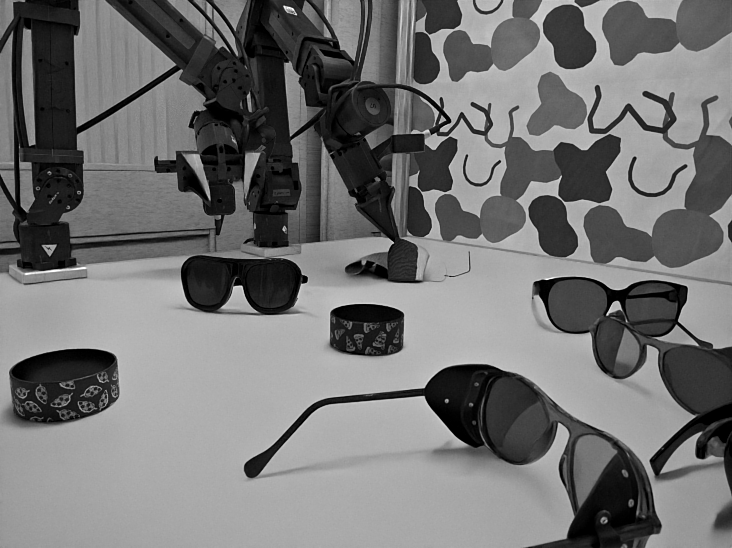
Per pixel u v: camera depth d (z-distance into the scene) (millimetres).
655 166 869
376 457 294
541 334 530
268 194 904
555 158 991
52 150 670
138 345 460
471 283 764
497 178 1083
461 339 507
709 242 825
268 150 821
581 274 861
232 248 1397
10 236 1043
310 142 1351
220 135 743
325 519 240
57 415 318
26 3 624
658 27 840
